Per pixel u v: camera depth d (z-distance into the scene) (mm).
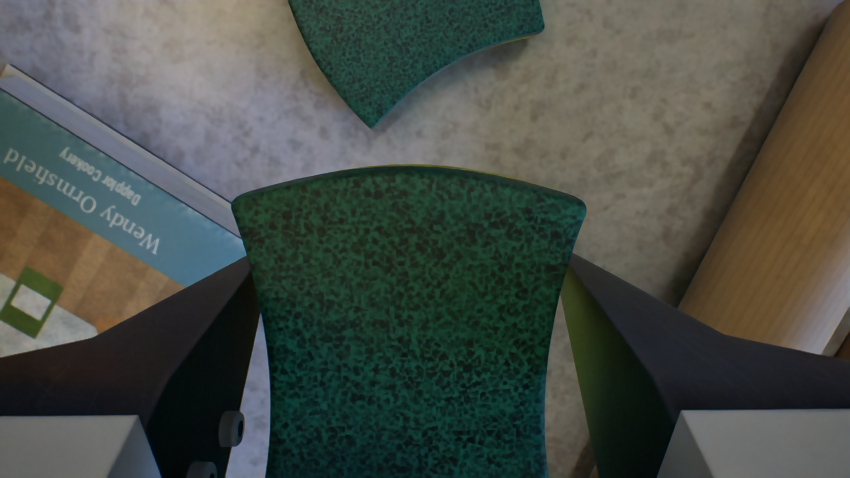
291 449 118
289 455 118
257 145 254
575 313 118
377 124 229
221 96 249
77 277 230
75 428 68
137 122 250
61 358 83
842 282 218
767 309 223
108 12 240
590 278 115
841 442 68
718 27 249
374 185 109
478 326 113
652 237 269
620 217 266
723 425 70
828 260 215
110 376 79
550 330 113
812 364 84
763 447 68
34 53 243
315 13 216
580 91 253
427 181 109
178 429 82
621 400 92
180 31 242
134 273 230
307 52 246
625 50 250
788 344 222
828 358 85
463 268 111
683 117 257
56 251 227
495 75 251
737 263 232
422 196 109
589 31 248
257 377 278
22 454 65
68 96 247
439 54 221
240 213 111
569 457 293
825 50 225
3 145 218
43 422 69
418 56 221
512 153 258
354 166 257
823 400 77
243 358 113
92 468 64
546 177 261
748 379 80
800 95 230
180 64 245
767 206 227
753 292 226
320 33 218
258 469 289
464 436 117
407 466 118
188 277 231
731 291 231
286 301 113
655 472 79
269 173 257
